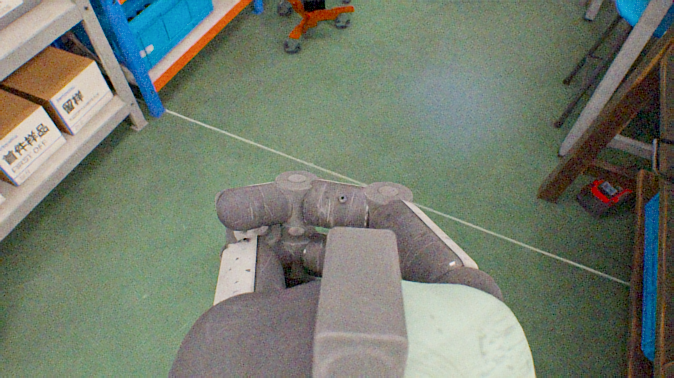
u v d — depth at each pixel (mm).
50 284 1265
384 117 1694
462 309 98
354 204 154
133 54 1443
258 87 1776
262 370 85
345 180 1513
